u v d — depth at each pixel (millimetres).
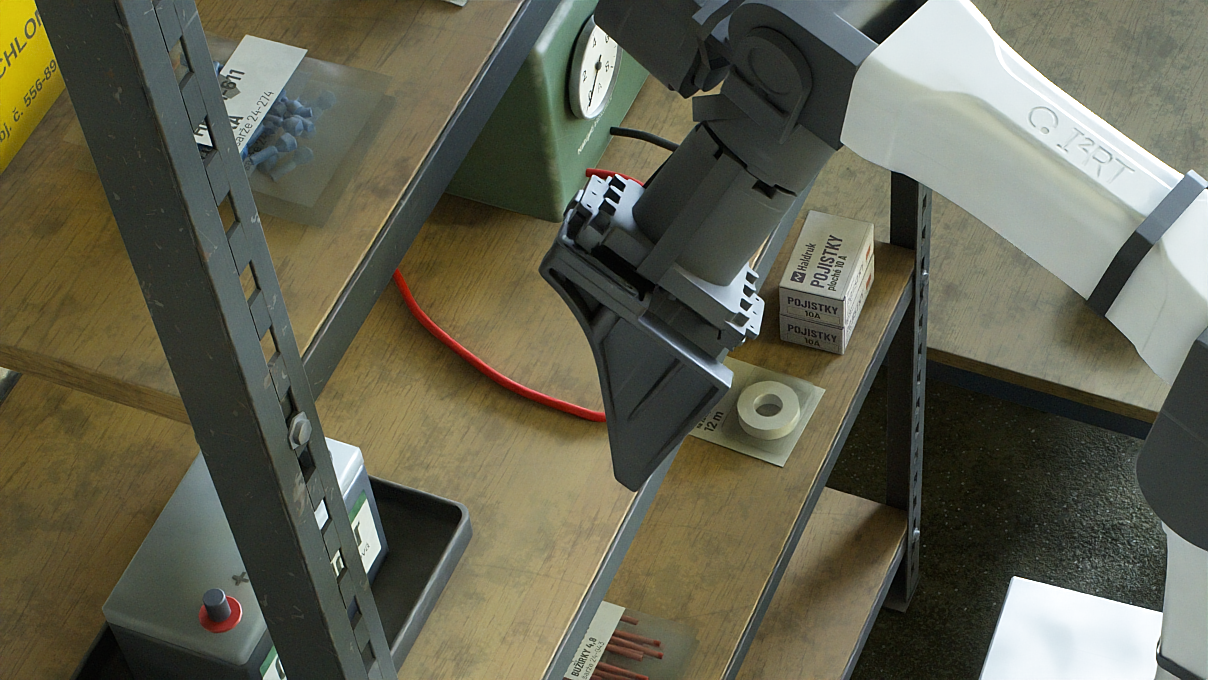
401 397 1546
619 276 1100
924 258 2068
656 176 1118
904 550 2401
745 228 1104
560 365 1557
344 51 1092
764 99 1030
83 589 1473
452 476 1513
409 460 1520
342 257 1028
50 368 1009
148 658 1363
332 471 1050
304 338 1006
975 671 2444
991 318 2461
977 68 999
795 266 1977
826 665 2309
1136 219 980
